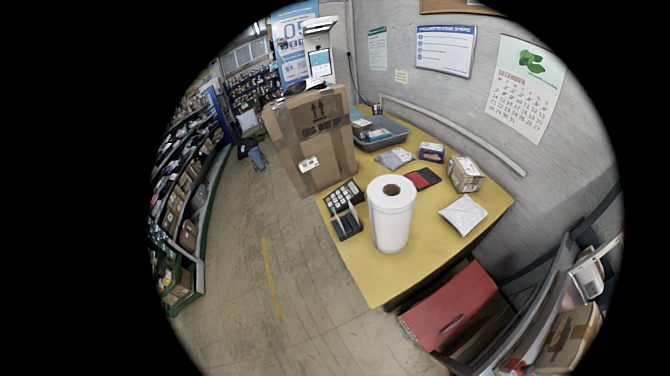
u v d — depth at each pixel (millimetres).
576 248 372
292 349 866
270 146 2537
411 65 748
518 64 288
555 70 168
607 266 209
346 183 663
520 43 200
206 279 1074
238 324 894
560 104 250
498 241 903
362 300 1119
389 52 790
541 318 248
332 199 646
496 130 596
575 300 245
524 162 548
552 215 506
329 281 1196
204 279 1068
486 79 467
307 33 543
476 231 575
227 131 2559
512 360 200
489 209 635
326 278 1209
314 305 1083
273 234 1432
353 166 706
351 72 1291
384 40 726
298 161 531
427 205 646
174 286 560
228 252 1294
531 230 649
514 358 201
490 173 760
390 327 1007
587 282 250
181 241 871
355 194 624
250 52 1722
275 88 3027
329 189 705
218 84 1604
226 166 2386
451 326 527
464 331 845
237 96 2408
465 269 695
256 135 2640
